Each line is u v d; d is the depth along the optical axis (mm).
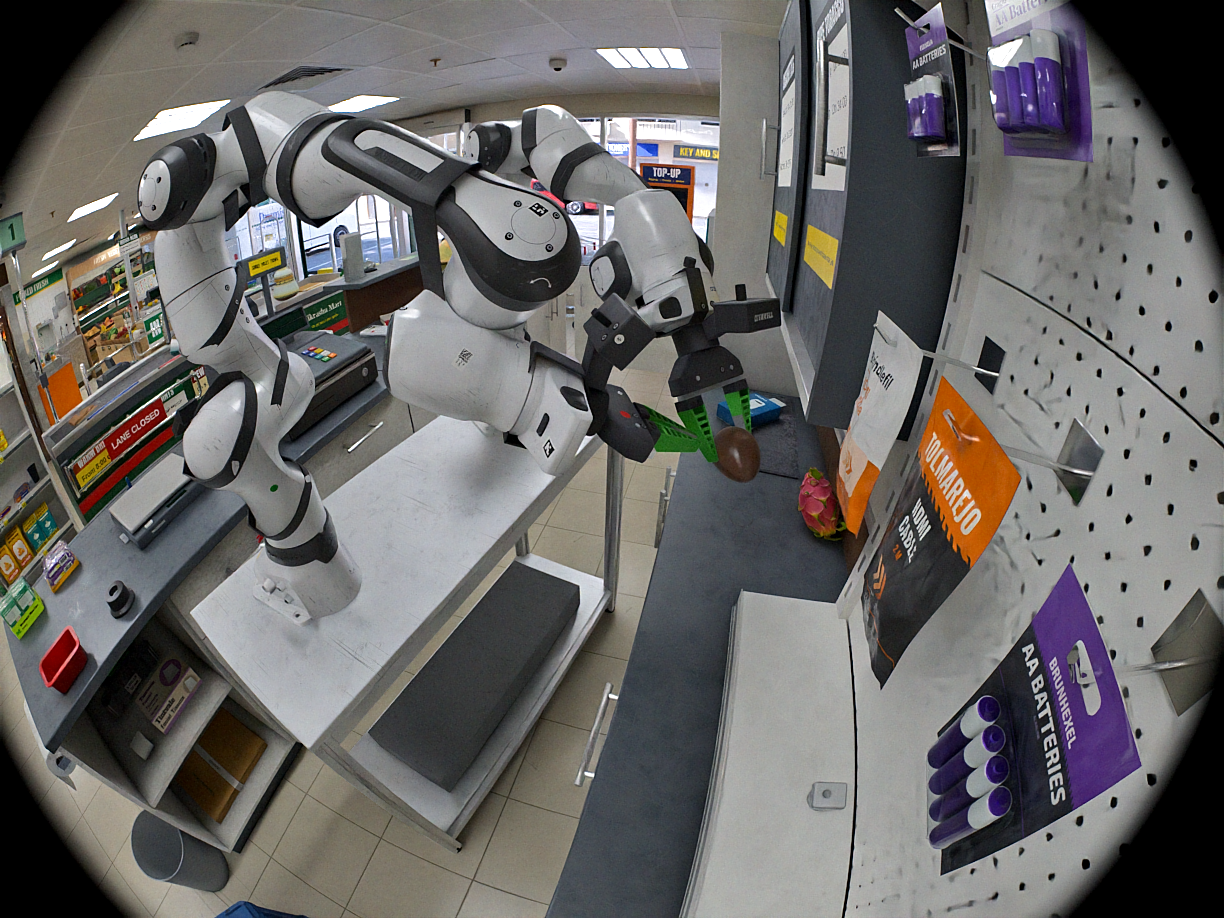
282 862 767
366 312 1938
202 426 406
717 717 515
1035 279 215
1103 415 148
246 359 483
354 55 1599
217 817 726
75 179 1081
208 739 945
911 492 254
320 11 923
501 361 394
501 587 1515
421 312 380
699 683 559
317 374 1184
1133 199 86
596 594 1626
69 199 1293
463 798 990
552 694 1330
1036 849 90
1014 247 238
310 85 1865
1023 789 81
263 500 521
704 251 610
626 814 413
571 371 423
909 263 355
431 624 687
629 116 3661
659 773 456
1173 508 86
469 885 863
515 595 1488
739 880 296
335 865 823
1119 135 78
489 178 318
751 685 491
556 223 326
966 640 270
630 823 403
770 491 901
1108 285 130
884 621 238
